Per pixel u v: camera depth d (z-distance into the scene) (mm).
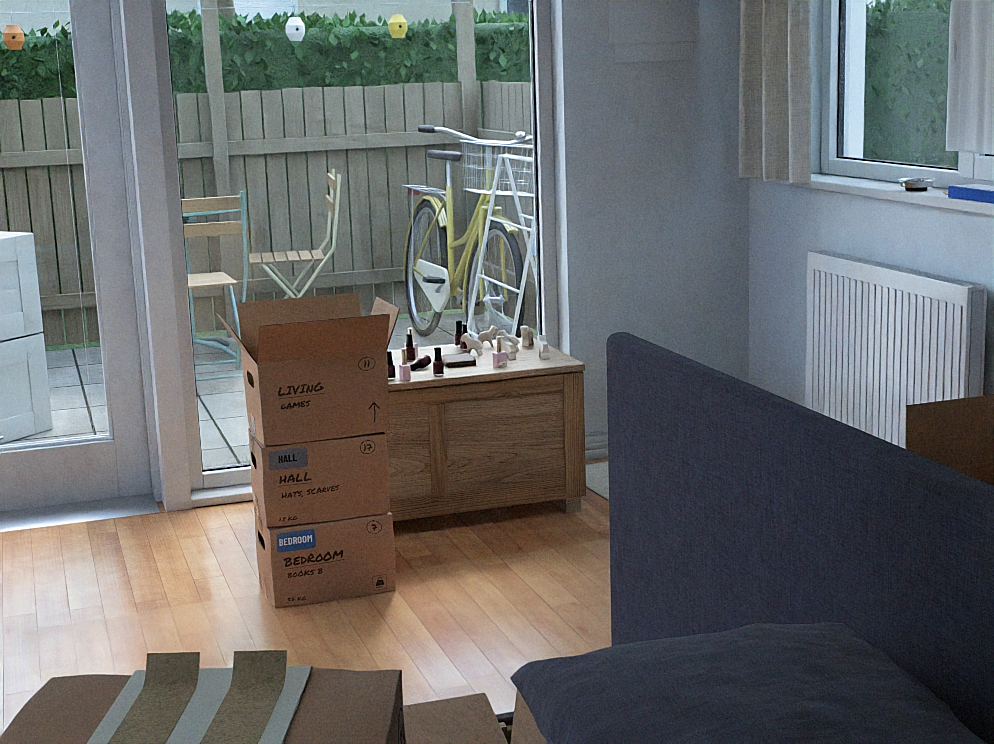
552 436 4347
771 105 4466
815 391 4506
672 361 2236
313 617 3663
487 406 4263
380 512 3766
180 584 3927
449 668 3331
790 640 1516
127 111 4414
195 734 1252
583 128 4756
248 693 1327
